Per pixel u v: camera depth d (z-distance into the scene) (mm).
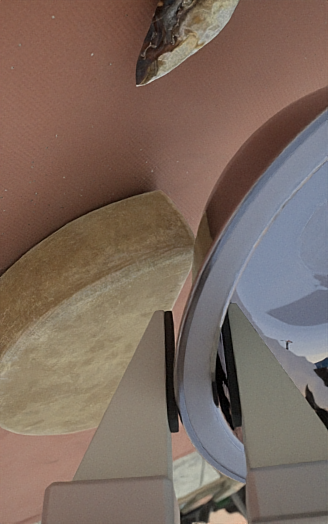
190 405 119
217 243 98
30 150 153
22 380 200
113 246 177
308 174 97
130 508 99
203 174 206
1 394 201
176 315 289
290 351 174
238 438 133
